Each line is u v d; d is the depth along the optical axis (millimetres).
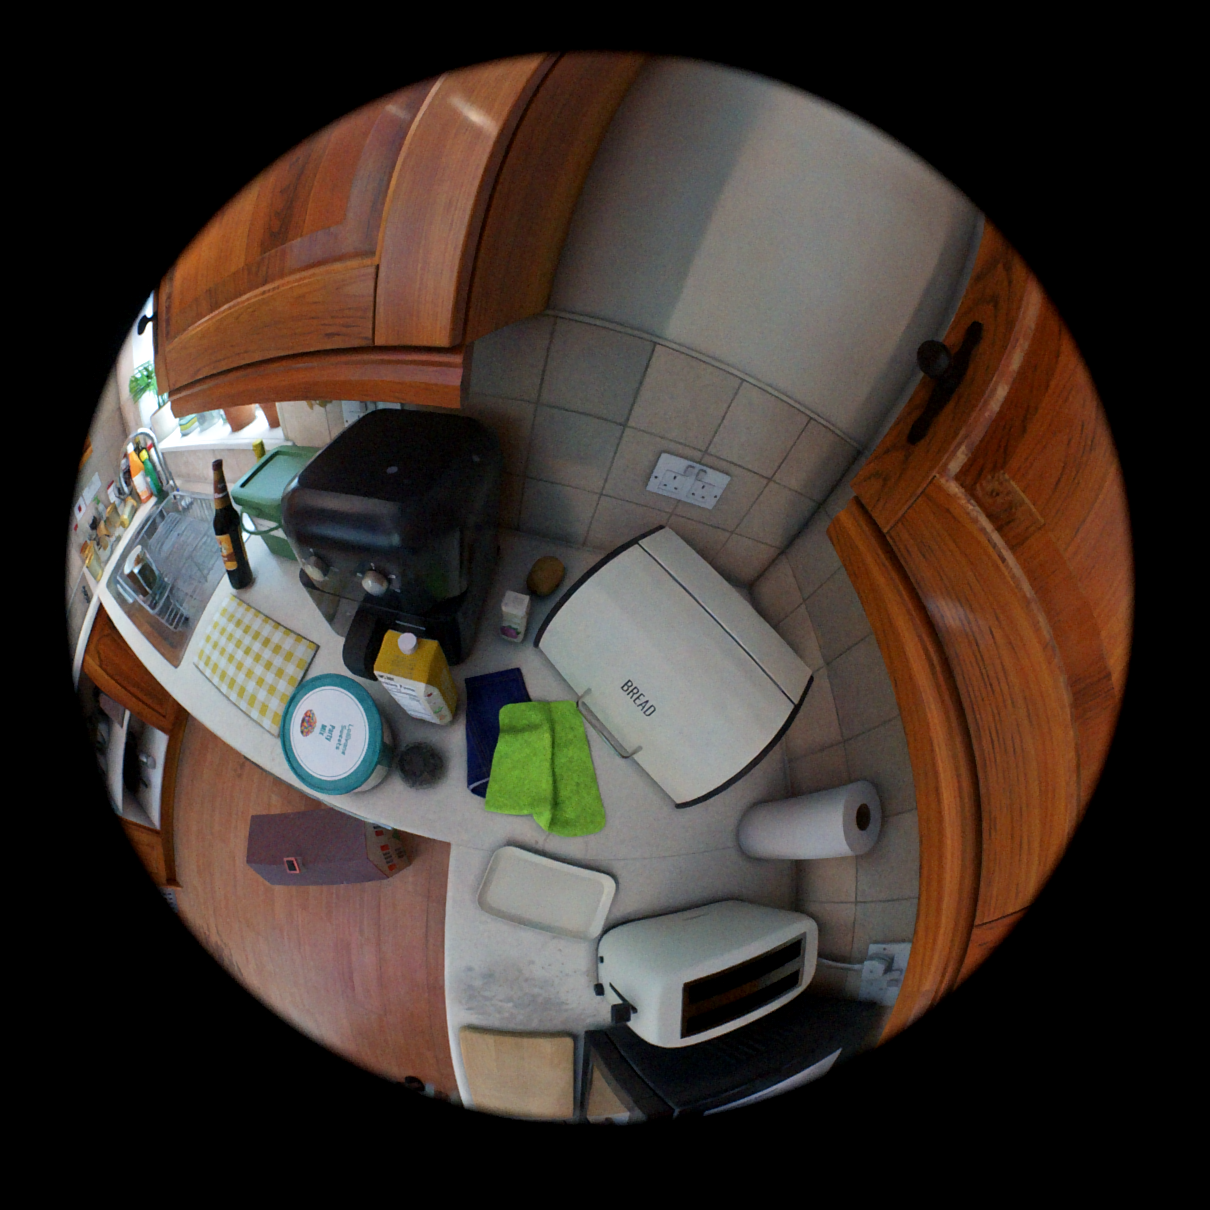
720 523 666
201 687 265
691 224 242
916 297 205
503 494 631
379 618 370
